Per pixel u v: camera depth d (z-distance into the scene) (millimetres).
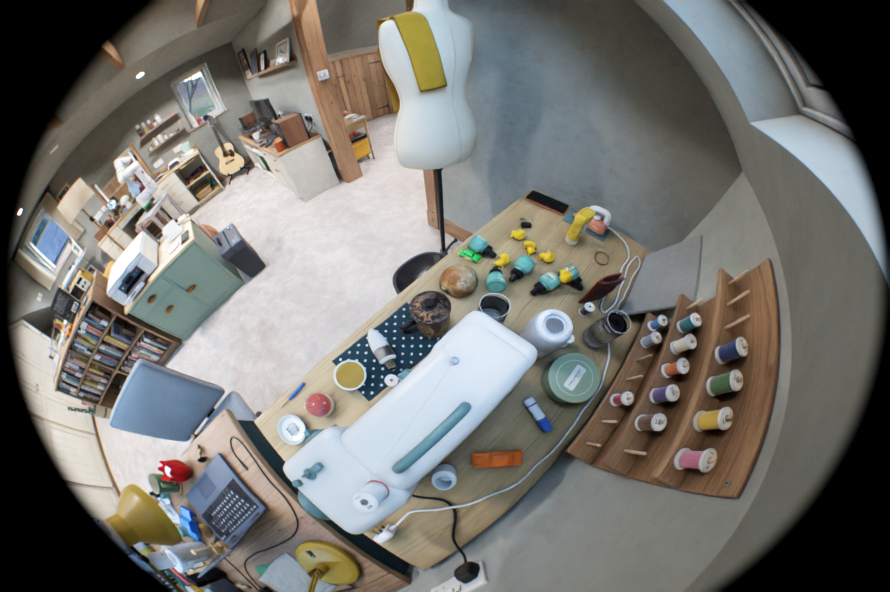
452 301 669
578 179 842
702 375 207
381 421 266
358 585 230
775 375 111
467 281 637
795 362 86
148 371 421
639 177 658
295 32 804
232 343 1339
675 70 292
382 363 563
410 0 461
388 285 1560
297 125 1488
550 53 490
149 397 421
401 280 1251
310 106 1544
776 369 114
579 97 575
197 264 1185
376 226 1848
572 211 856
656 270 622
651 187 651
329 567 247
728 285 269
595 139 666
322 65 1141
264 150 1691
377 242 1758
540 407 513
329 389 543
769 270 188
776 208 148
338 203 2034
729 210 401
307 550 273
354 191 2119
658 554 69
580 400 467
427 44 426
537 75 590
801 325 87
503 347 316
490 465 421
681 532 76
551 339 430
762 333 163
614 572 82
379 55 502
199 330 1382
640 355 443
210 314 1456
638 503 171
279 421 476
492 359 306
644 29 237
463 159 859
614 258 739
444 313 512
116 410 284
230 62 1402
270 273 1644
